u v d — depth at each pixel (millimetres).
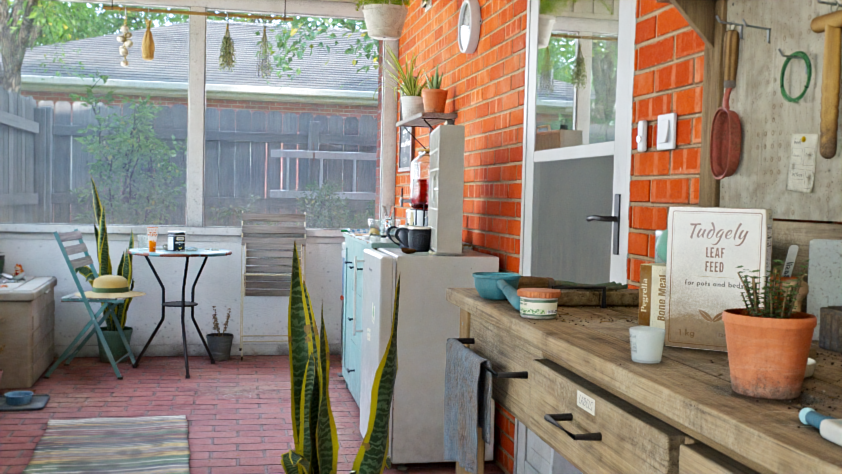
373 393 2125
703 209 1183
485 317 1619
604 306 1881
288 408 4550
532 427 1391
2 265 5383
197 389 4929
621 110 2542
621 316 1754
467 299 1747
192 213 5882
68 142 7982
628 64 2501
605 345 1210
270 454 3746
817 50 1616
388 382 2136
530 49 3346
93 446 3777
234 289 5958
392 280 3502
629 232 2473
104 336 5578
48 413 4327
